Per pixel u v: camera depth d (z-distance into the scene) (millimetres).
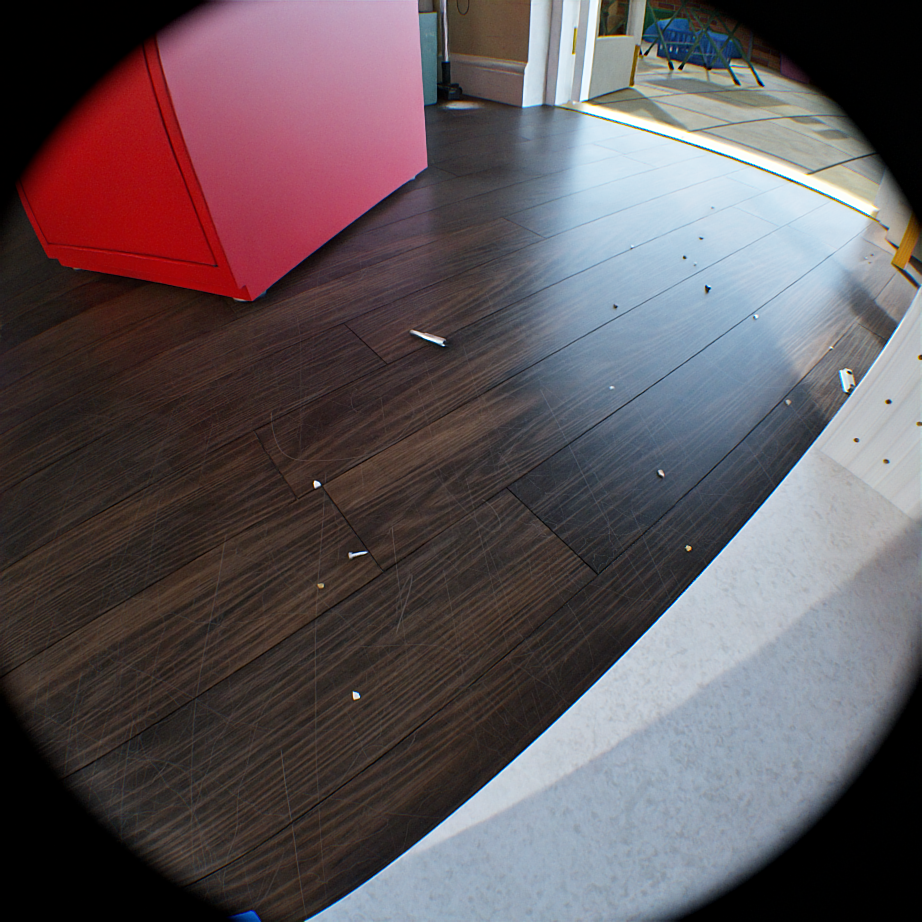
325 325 715
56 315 788
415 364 647
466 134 1408
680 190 1079
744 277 797
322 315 734
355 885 283
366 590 432
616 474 514
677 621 309
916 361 298
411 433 562
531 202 1016
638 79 2219
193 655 392
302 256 824
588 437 551
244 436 565
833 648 288
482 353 660
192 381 638
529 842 230
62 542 468
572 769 254
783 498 372
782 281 792
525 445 545
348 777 331
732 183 1132
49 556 456
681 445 539
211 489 513
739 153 1315
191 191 587
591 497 495
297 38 625
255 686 376
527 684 375
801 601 312
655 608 413
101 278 871
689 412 574
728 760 250
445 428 566
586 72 1633
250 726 355
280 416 586
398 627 409
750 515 473
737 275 802
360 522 481
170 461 542
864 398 348
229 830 303
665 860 218
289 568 448
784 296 757
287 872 287
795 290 772
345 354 666
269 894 275
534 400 594
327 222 859
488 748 344
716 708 271
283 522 483
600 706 276
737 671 284
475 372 633
